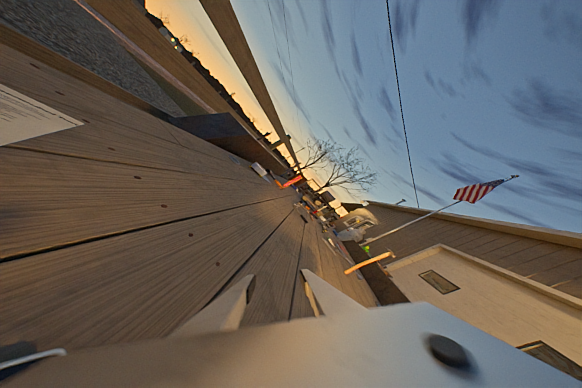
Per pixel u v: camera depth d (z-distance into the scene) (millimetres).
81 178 203
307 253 708
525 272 2287
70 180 192
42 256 133
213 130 901
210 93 1026
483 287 2476
